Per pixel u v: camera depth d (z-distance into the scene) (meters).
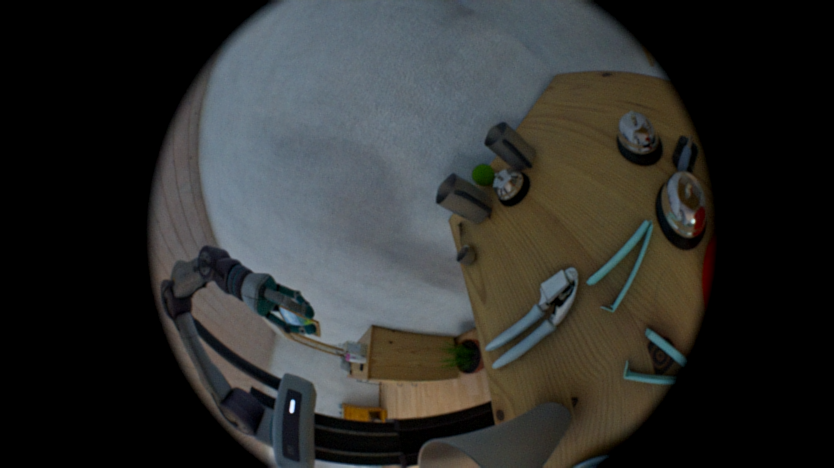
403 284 0.765
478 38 0.198
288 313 1.026
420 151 0.412
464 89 0.307
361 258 0.641
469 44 0.215
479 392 0.860
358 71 0.247
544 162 0.246
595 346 0.083
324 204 0.477
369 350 0.907
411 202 0.507
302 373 1.639
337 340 1.468
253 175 0.347
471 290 0.311
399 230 0.569
